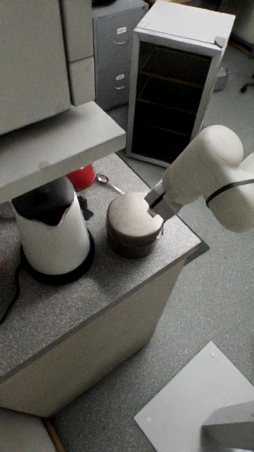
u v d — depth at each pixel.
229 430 1.042
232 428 1.006
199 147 0.405
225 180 0.401
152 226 0.671
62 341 0.656
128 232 0.659
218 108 2.684
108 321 0.771
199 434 1.298
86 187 0.854
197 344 1.523
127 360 1.462
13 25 0.239
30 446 0.853
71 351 0.757
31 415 1.088
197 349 1.510
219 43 1.501
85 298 0.675
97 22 1.981
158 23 1.615
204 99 1.708
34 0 0.236
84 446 1.262
